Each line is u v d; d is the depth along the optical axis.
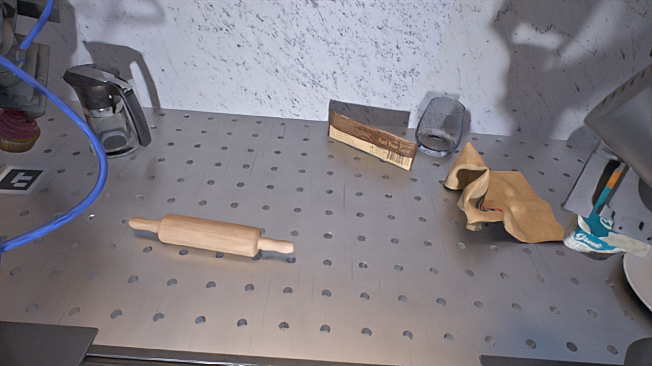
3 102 0.516
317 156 0.751
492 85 0.783
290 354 0.455
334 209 0.643
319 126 0.832
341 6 0.697
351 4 0.694
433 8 0.693
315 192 0.672
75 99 0.839
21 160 0.683
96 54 0.772
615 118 0.209
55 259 0.532
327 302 0.510
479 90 0.791
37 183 0.642
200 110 0.845
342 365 0.419
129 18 0.725
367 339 0.475
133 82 0.808
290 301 0.508
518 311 0.531
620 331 0.507
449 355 0.467
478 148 0.810
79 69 0.643
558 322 0.511
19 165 0.673
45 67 0.557
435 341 0.479
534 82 0.775
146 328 0.467
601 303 0.538
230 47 0.753
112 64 0.785
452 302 0.523
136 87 0.816
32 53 0.531
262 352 0.454
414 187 0.700
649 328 0.514
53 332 0.418
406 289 0.534
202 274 0.530
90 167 0.681
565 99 0.796
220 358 0.415
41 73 0.554
